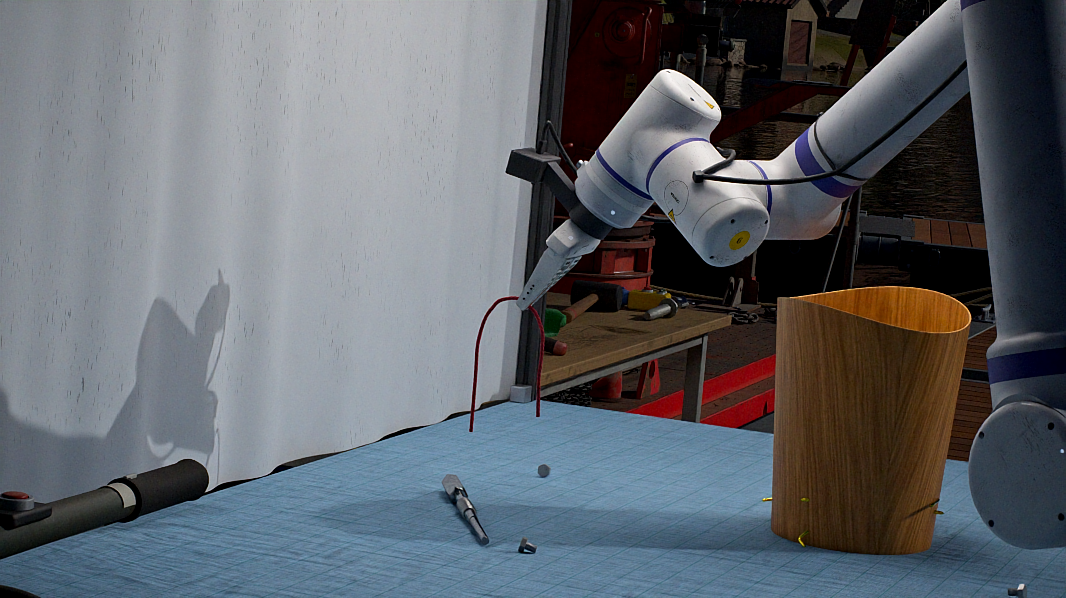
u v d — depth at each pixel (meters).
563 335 5.075
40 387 2.865
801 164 3.151
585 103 11.639
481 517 3.237
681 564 3.060
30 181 2.787
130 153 2.969
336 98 3.483
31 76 2.760
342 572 2.864
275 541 2.994
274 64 3.282
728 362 10.941
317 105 3.445
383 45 3.586
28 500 1.965
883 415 3.181
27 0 2.732
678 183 3.116
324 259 3.515
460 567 2.941
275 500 3.233
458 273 3.972
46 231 2.837
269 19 3.260
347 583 2.813
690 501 3.466
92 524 2.066
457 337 4.007
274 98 3.292
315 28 3.413
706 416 10.041
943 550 3.280
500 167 4.103
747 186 3.125
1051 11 2.695
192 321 3.174
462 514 3.206
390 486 3.390
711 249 3.087
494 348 4.180
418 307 3.837
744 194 3.091
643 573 2.993
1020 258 2.682
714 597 2.899
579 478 3.566
